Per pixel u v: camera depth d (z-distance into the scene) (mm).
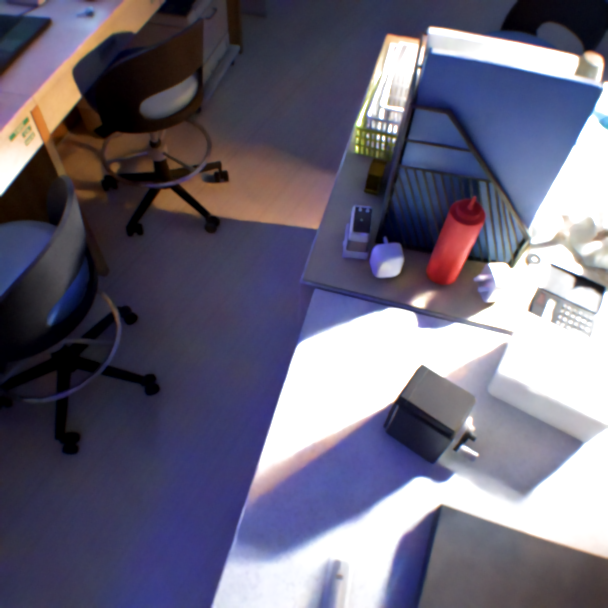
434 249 894
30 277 1070
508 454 772
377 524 715
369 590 670
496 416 804
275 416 795
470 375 841
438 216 901
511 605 634
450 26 3091
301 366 842
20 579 1445
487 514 724
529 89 678
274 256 2107
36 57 1472
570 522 718
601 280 943
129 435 1692
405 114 824
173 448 1672
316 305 907
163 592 1447
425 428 694
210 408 1747
